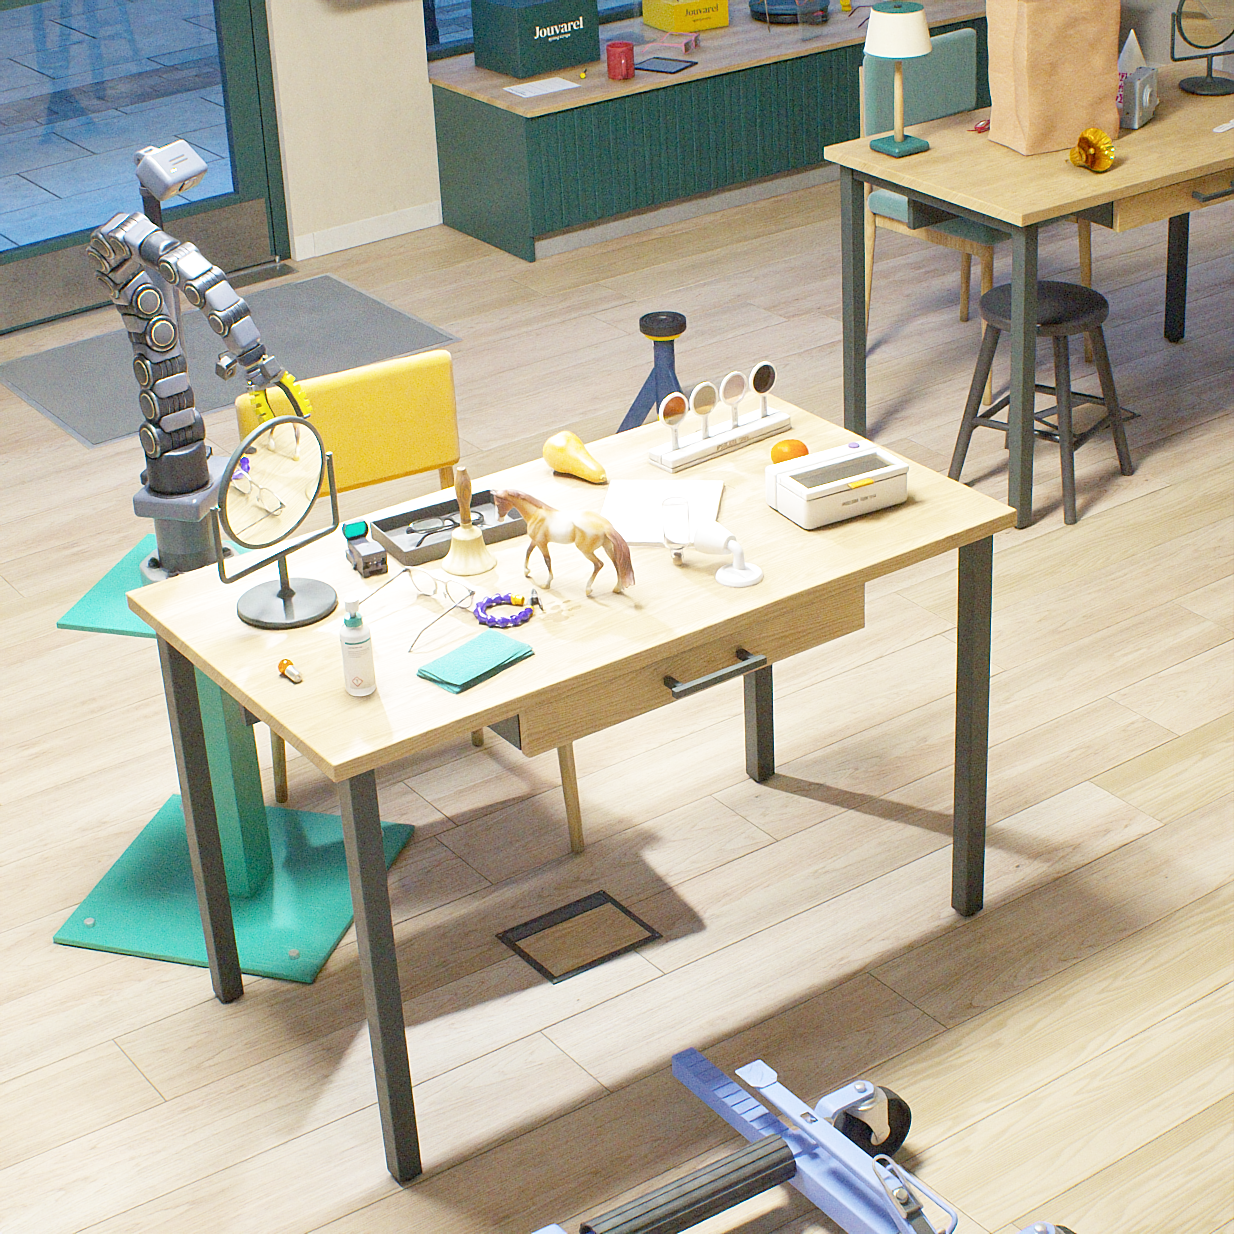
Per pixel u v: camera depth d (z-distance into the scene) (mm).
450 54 7515
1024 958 3995
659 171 7284
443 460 4363
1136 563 5251
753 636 3552
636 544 3719
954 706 4743
